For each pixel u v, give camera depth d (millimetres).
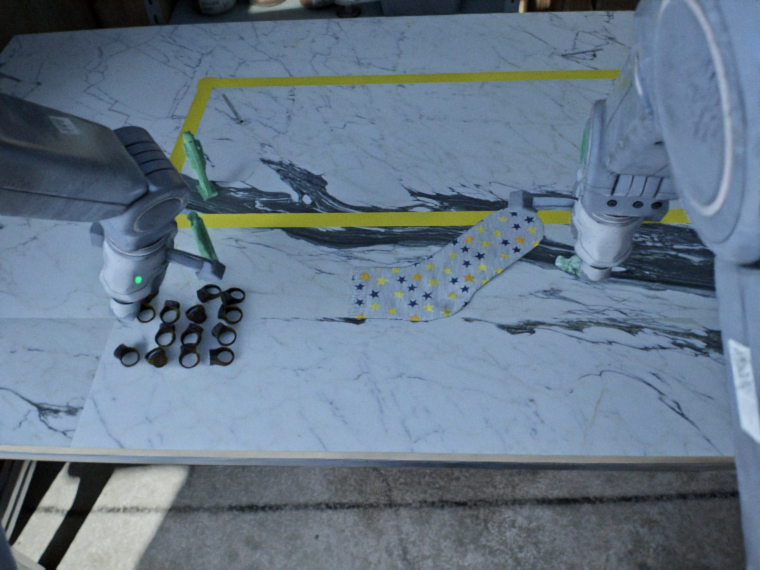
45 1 1733
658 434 706
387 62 1180
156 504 1446
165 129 1095
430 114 1079
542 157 996
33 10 1674
